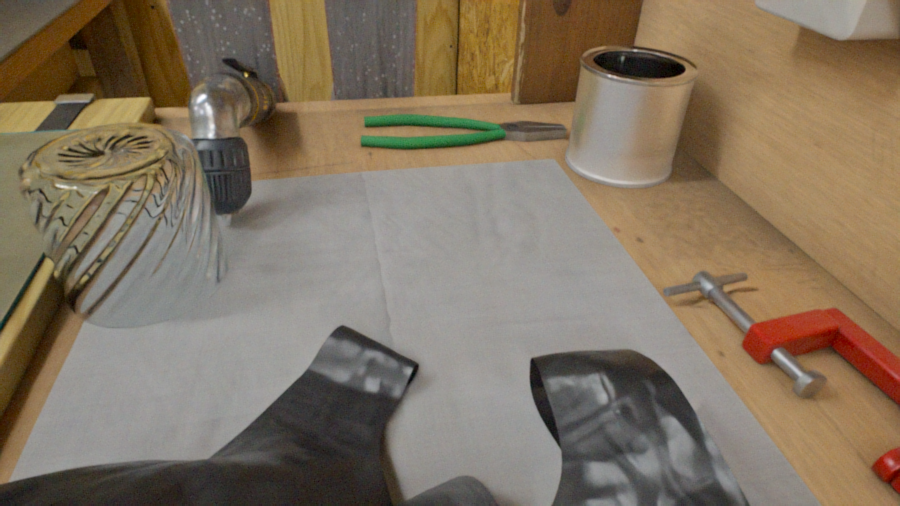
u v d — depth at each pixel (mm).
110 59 1159
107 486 180
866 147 335
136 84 1198
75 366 282
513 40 1052
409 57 566
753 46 415
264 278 342
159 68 1295
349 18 530
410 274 351
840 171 354
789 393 287
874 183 332
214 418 260
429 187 439
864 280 344
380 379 276
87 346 293
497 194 434
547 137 516
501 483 240
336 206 411
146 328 305
